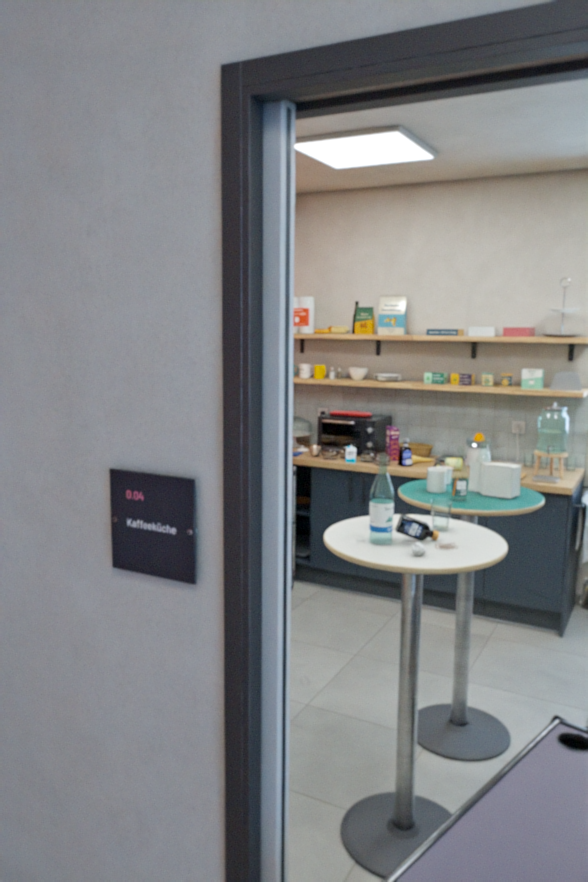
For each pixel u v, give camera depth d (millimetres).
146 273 1039
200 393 1023
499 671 3794
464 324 4807
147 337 1054
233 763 1070
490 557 2204
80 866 1279
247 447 984
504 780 1201
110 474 1106
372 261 5047
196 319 1010
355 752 3062
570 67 818
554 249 4486
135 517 1093
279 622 1053
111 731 1199
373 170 4443
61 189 1093
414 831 2529
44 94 1083
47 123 1088
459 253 4760
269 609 1054
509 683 3668
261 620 1054
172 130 986
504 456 4790
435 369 4940
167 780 1154
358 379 5028
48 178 1102
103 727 1206
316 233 5217
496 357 4738
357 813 2650
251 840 1082
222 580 1050
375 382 4870
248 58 919
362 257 5078
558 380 4388
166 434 1062
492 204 4622
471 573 3079
